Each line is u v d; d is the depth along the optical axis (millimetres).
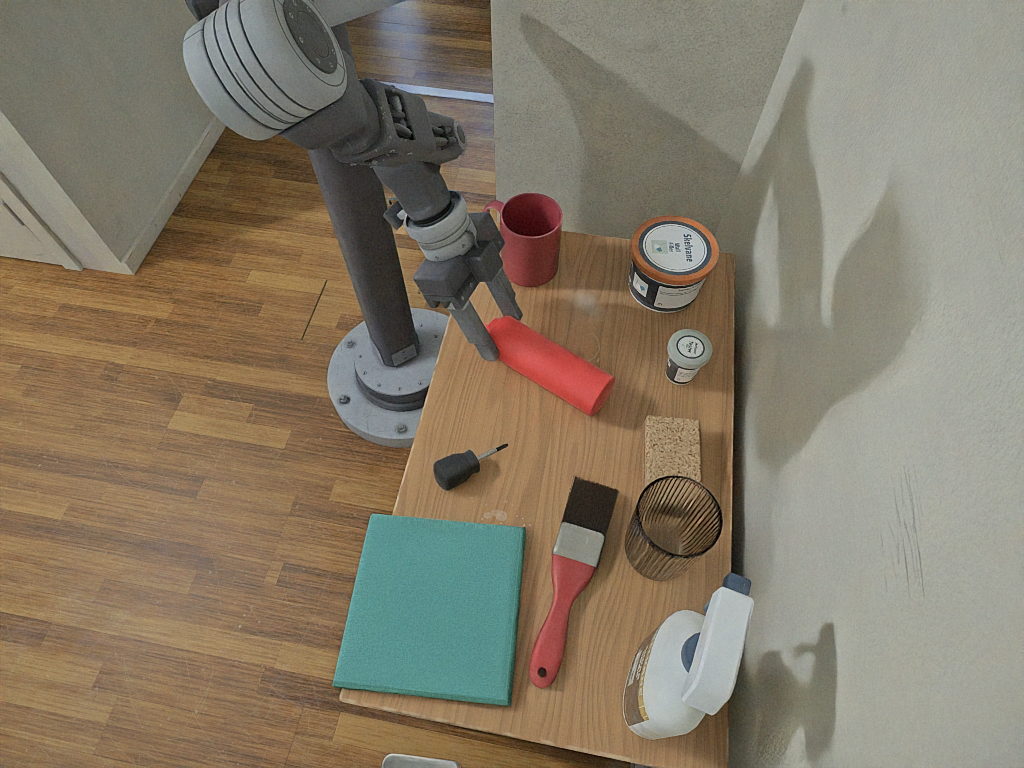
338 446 1452
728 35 895
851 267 551
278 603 1279
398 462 1432
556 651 640
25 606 1276
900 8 535
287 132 419
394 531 704
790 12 855
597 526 703
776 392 699
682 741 614
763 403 740
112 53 1529
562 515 726
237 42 357
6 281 1692
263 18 349
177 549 1334
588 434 777
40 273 1705
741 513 758
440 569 685
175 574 1308
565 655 652
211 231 1781
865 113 574
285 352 1579
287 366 1559
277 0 358
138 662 1225
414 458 762
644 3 879
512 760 1143
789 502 608
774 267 783
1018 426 316
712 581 689
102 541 1342
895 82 522
